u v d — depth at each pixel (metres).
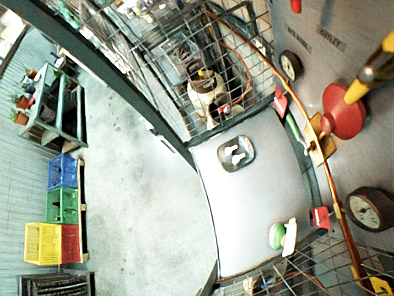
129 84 0.365
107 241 1.546
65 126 2.608
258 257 0.253
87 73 3.233
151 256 1.181
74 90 2.925
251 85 0.770
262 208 0.330
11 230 1.540
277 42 0.189
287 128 0.485
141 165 1.651
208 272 0.792
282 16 0.109
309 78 0.111
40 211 1.905
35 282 1.040
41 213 1.901
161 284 0.988
